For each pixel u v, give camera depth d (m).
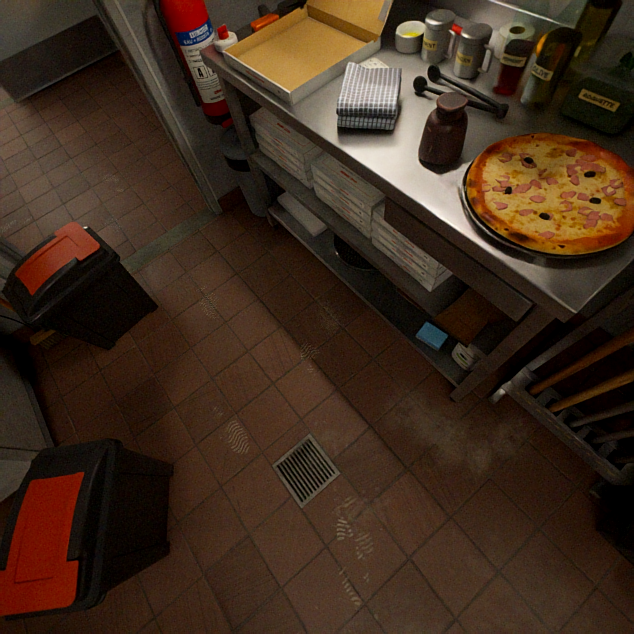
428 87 0.876
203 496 1.375
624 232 0.615
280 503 1.329
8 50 2.680
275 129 1.293
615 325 1.311
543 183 0.693
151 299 1.737
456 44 0.982
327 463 1.462
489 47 0.835
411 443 1.363
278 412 1.485
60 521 0.929
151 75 1.362
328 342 1.599
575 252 0.614
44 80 2.923
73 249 1.377
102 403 1.608
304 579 1.213
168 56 1.354
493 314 1.007
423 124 0.853
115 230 2.100
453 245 0.781
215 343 1.672
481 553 1.182
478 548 1.191
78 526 0.912
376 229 1.107
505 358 0.899
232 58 1.039
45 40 2.767
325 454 1.385
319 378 1.528
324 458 1.380
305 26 1.127
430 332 1.329
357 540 1.245
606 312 0.891
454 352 1.276
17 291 1.364
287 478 1.456
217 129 1.682
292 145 1.241
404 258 1.087
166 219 2.087
